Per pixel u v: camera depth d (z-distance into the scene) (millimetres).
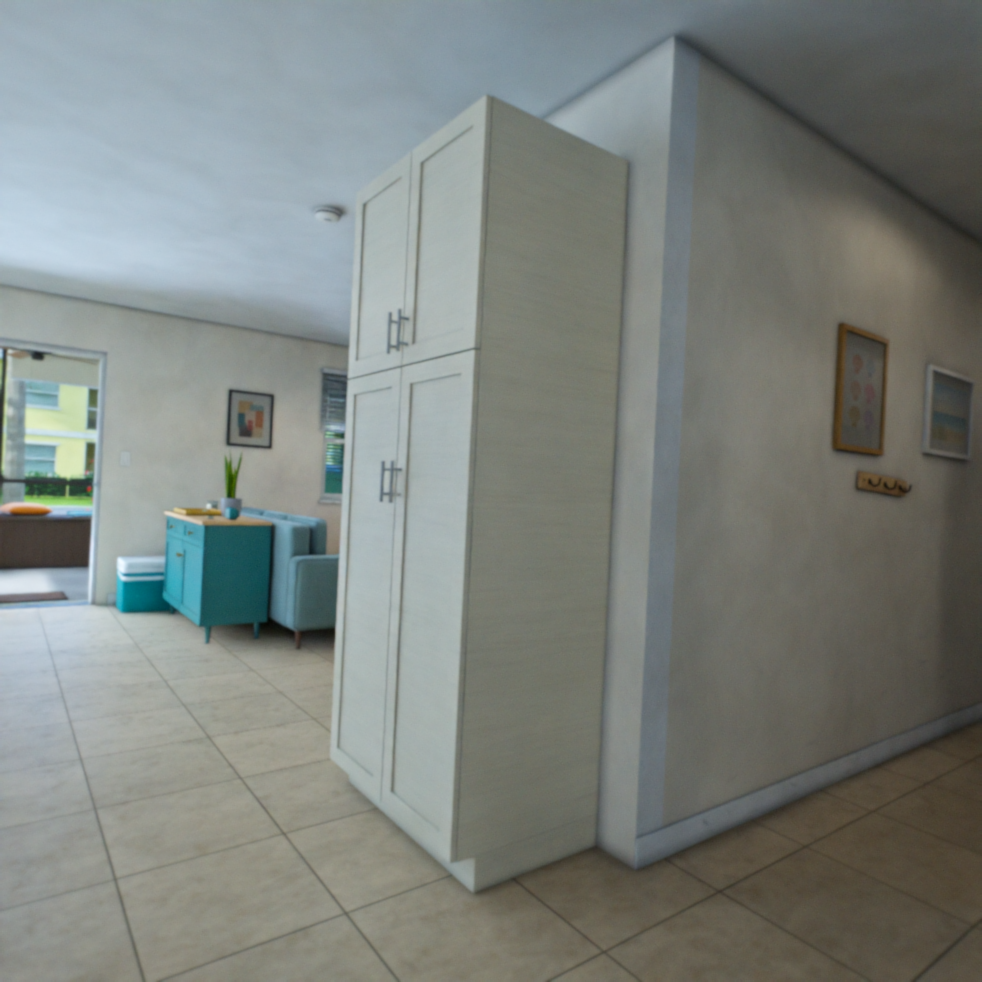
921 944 1696
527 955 1583
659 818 2032
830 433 2565
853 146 2523
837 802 2479
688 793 2112
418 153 2048
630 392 2049
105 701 3186
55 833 2016
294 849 1988
